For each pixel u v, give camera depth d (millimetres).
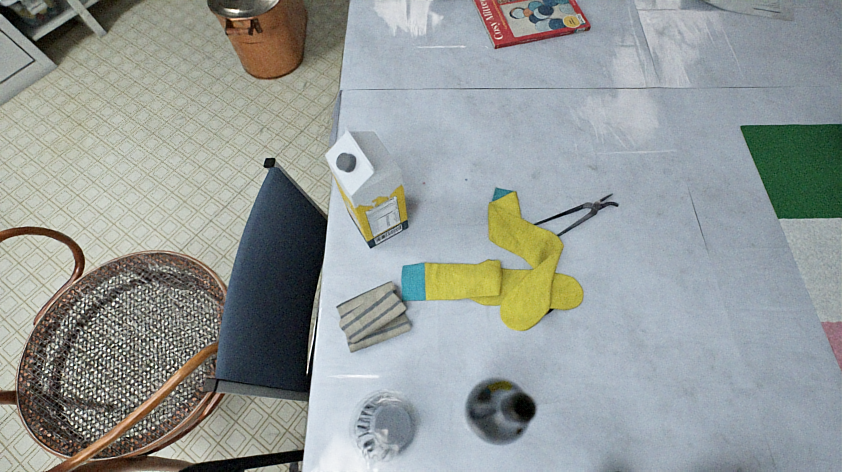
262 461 801
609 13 1125
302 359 977
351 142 647
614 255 833
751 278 812
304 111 1923
